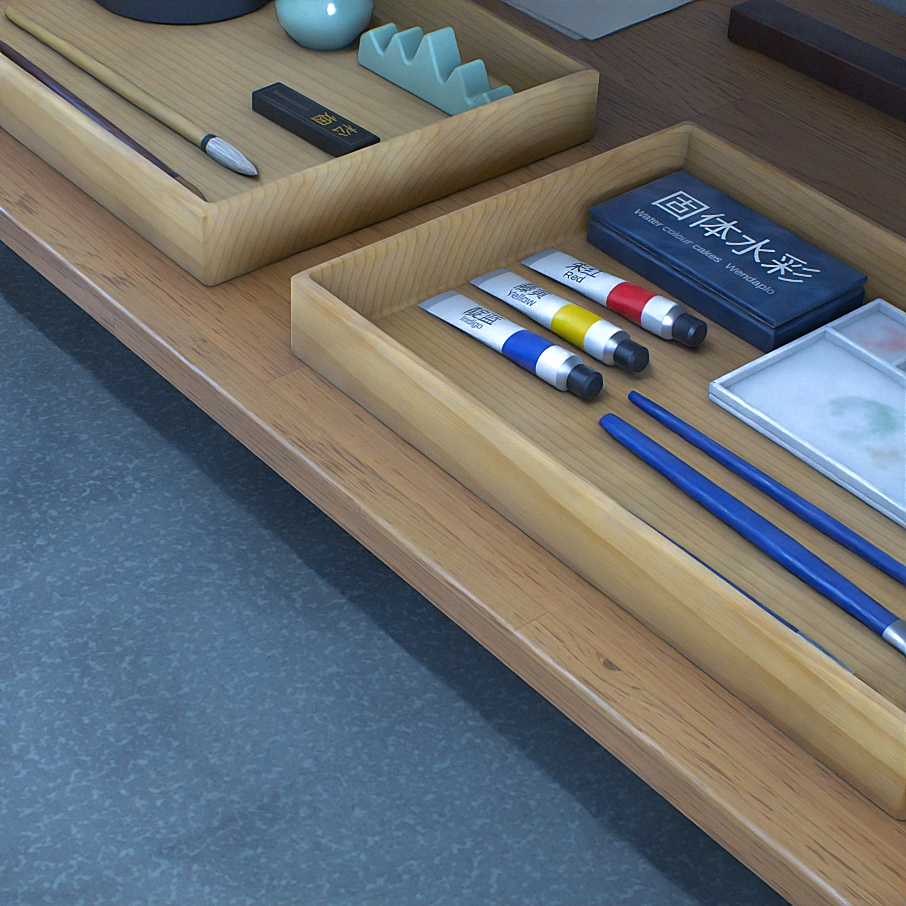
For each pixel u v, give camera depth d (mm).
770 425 797
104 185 924
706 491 762
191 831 853
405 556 754
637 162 928
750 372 829
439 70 1004
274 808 865
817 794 656
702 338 845
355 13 1048
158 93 1016
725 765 665
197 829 854
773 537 741
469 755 896
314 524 1021
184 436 1075
